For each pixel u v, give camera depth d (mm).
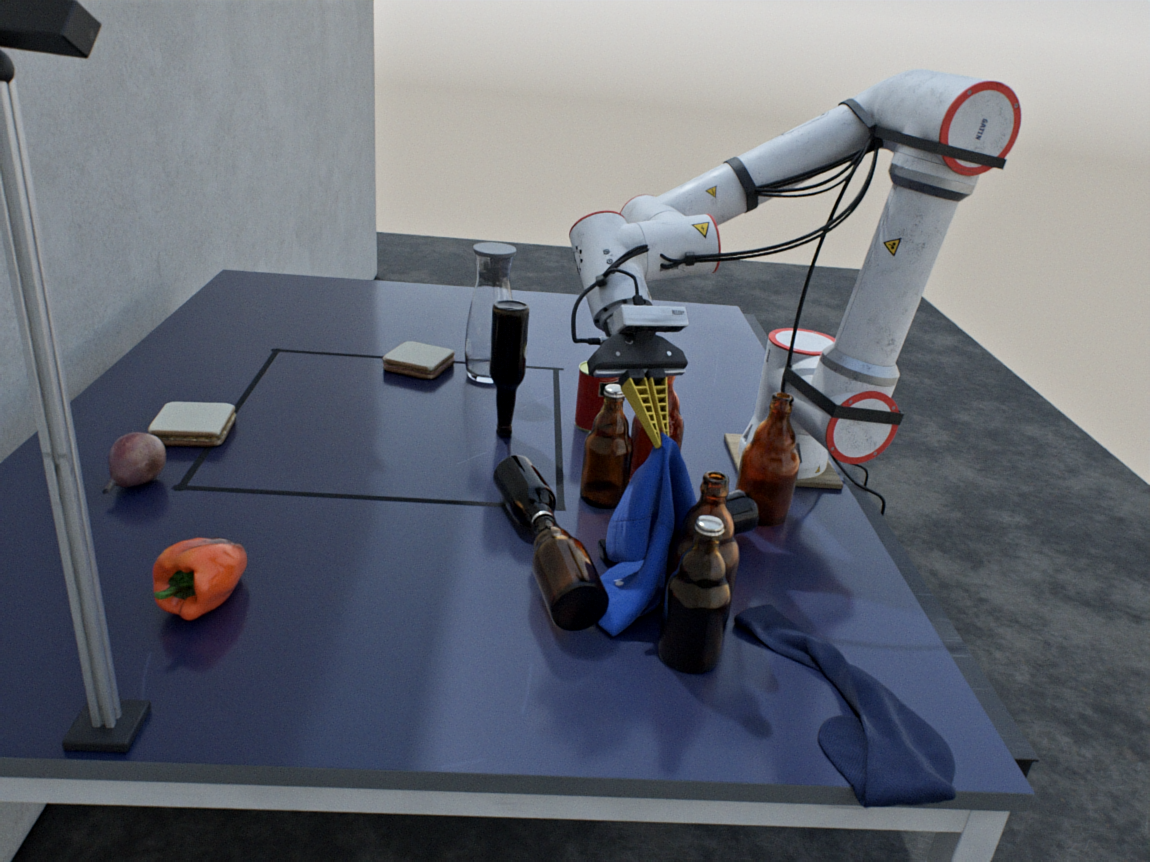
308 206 3563
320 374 1737
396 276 5232
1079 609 2768
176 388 1627
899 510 3232
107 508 1261
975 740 994
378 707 963
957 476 3515
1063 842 1963
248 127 2781
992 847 978
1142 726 2318
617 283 1145
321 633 1062
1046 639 2616
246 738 909
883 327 1277
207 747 895
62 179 1722
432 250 5797
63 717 914
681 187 1299
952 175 1186
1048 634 2639
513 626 1103
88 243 1837
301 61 3328
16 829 1713
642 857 1837
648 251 1180
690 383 1855
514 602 1146
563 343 2003
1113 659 2559
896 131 1229
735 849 1874
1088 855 1938
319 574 1165
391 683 997
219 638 1039
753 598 1198
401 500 1345
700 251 1198
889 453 3650
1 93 644
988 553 3018
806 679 1061
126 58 1951
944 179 1188
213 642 1032
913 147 1194
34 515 1231
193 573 1044
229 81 2589
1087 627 2687
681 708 1000
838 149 1300
